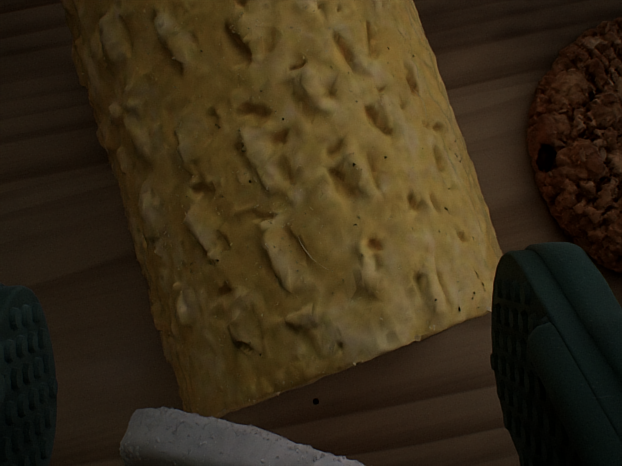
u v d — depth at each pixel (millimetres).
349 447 240
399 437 242
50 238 244
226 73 174
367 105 177
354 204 171
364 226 170
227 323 173
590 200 251
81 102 253
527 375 109
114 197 248
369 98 177
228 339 172
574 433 85
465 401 246
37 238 243
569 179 251
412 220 174
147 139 182
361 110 176
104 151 250
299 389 242
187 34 176
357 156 173
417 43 195
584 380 89
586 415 85
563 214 253
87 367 237
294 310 167
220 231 173
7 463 105
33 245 243
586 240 253
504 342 121
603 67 255
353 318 166
